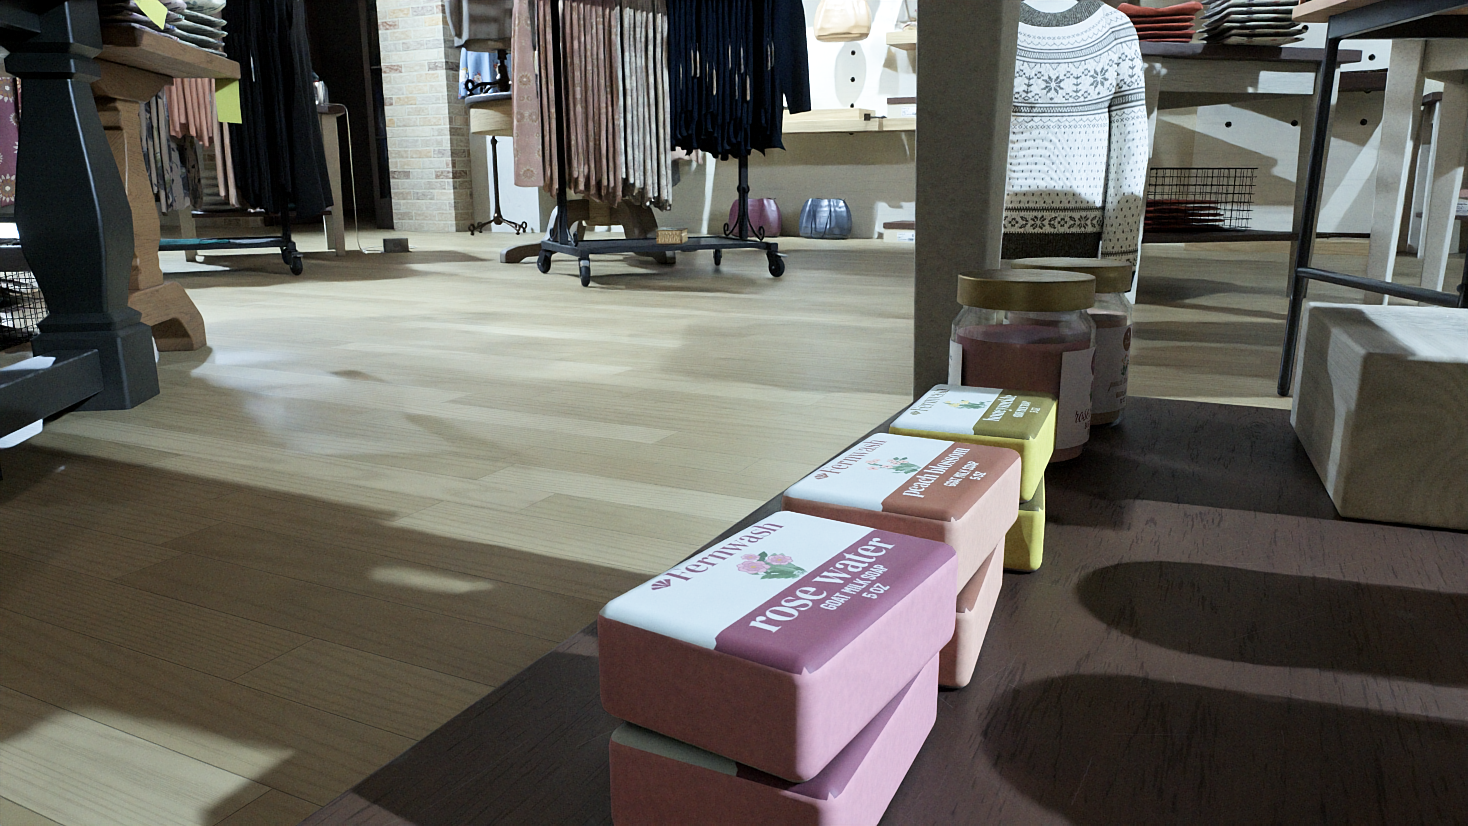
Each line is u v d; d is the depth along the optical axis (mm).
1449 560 421
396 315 2813
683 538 1077
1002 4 688
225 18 3822
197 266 4402
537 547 1052
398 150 7062
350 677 779
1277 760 278
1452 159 2707
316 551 1042
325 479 1290
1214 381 1883
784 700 211
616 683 238
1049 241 2242
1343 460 475
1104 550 435
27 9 1507
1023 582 401
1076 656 339
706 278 3791
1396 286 1414
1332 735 290
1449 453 450
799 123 5845
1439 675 324
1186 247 5134
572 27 3470
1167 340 2349
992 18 691
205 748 682
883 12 5863
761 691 214
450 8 4407
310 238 6375
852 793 224
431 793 265
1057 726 296
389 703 741
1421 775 270
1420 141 4837
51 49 1562
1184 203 3192
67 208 1602
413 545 1059
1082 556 428
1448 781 268
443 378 1933
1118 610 375
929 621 262
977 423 409
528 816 255
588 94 3510
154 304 2030
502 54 4485
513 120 3728
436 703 741
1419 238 4910
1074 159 2208
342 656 813
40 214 1597
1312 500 500
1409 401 452
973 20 696
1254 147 5177
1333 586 395
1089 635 355
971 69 704
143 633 854
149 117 3703
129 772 654
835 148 6162
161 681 773
